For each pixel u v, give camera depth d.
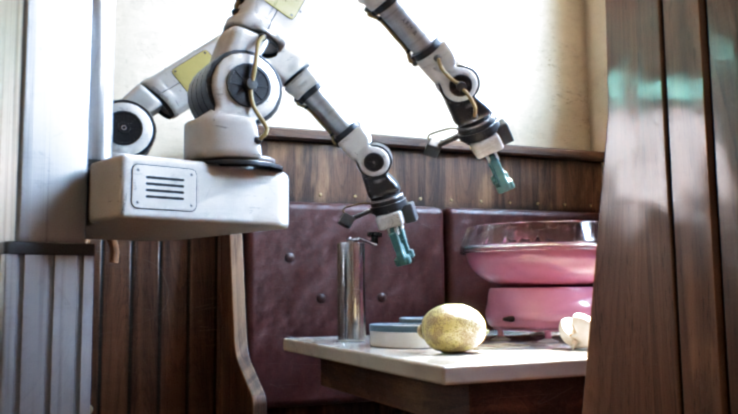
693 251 0.582
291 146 1.951
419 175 2.089
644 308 0.625
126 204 0.926
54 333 0.957
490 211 2.103
